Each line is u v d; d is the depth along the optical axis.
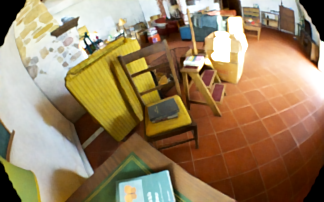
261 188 0.659
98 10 5.602
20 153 0.357
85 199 0.338
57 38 1.375
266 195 0.590
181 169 0.366
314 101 0.856
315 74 1.094
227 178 0.852
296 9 1.535
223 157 1.002
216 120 1.319
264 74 1.598
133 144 0.492
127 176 0.391
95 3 5.228
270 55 1.942
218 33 1.576
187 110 0.986
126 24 7.393
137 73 0.977
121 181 0.360
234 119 1.249
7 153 0.187
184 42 3.656
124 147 0.492
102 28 6.349
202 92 1.219
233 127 1.185
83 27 5.433
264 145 0.914
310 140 0.634
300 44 2.003
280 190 0.544
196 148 1.152
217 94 1.333
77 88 0.785
